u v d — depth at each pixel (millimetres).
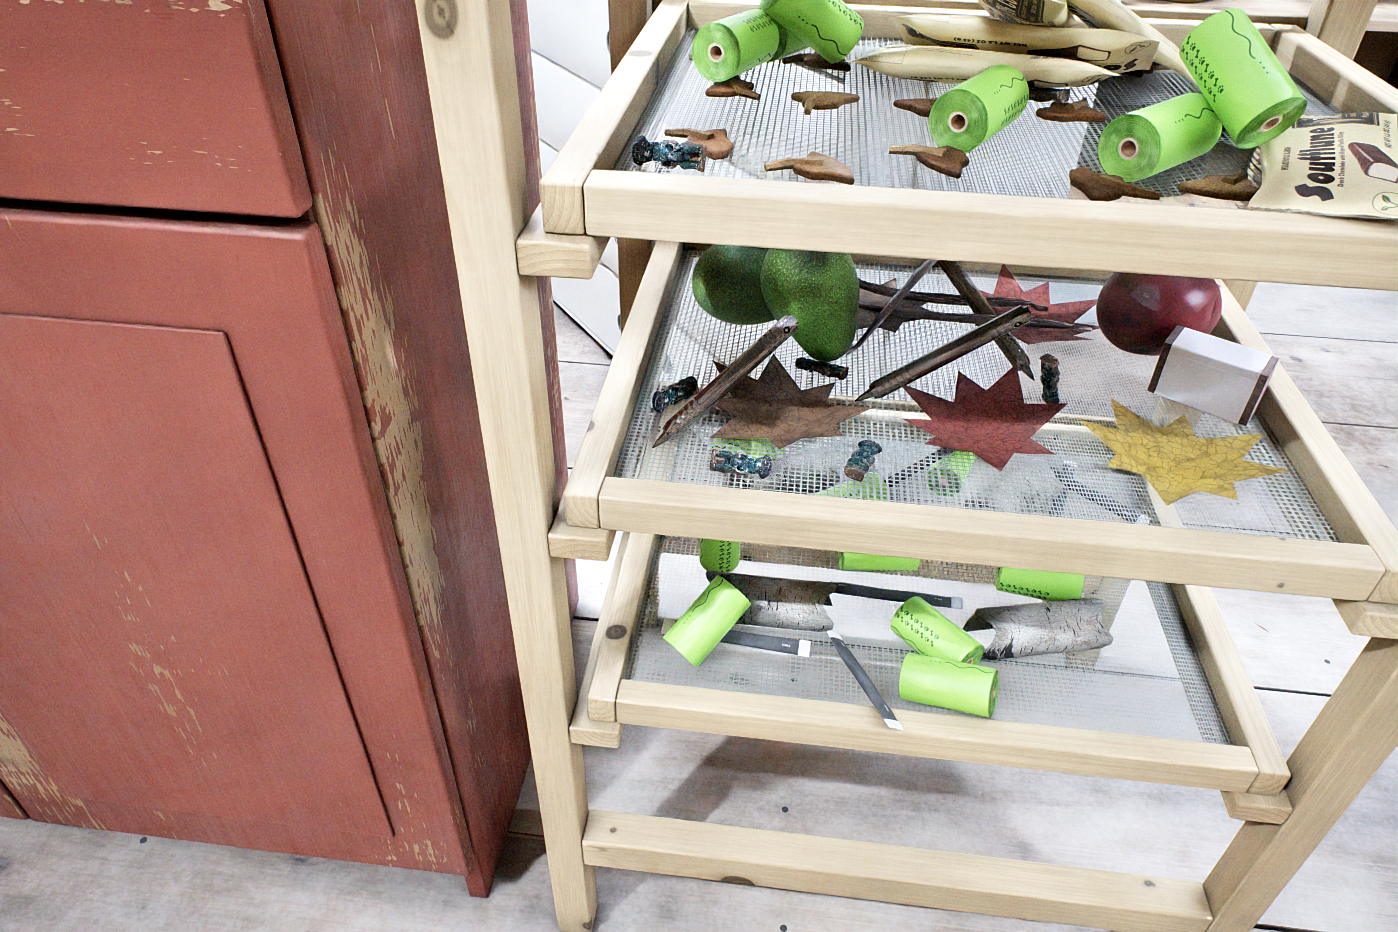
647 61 567
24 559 600
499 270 434
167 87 400
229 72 392
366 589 583
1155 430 609
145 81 399
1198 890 713
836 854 731
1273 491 566
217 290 460
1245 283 776
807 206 406
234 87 396
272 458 524
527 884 868
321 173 445
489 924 838
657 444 588
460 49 375
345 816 749
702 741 994
